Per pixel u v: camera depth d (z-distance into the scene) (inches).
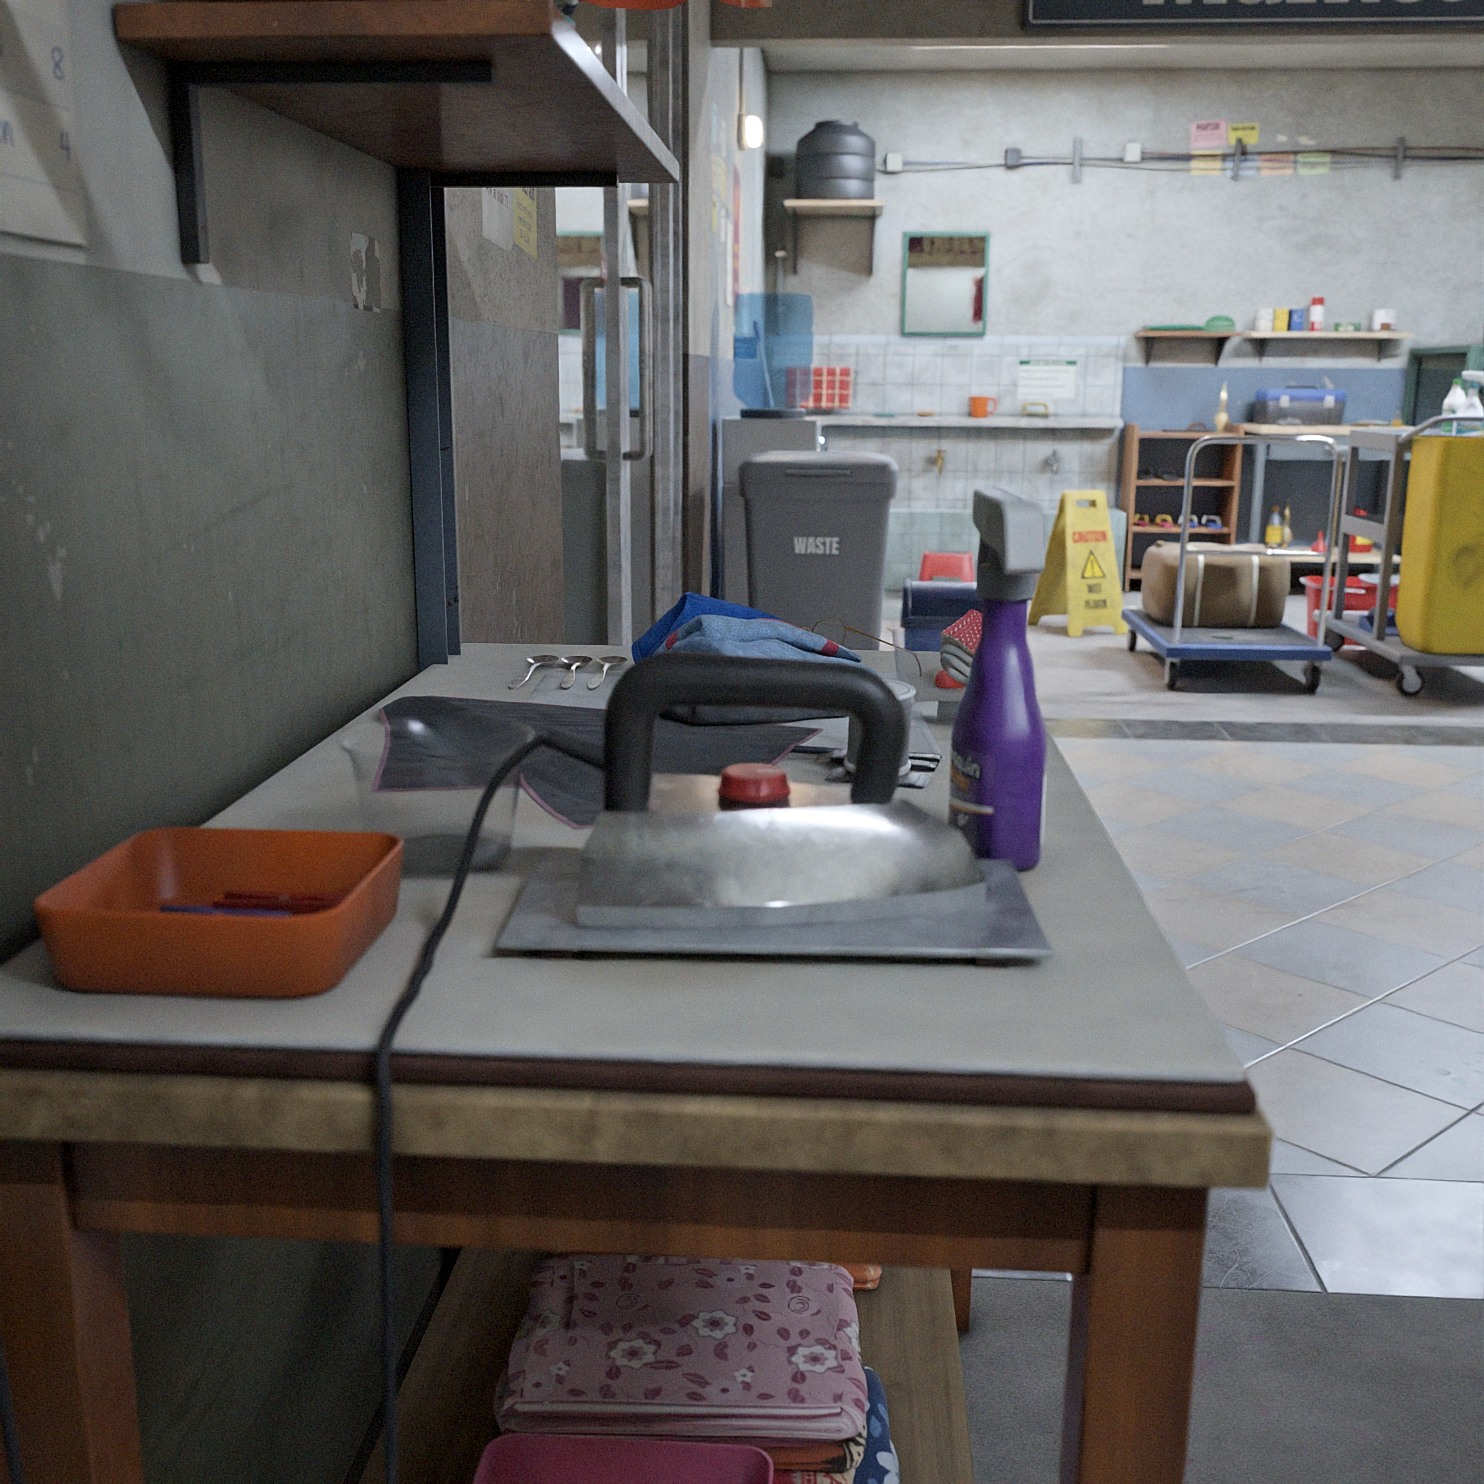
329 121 46.94
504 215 76.11
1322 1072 98.21
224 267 42.18
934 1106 26.61
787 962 30.96
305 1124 27.09
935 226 313.92
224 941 28.37
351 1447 55.98
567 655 64.54
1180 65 300.92
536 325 84.81
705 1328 48.29
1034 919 32.14
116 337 36.03
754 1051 26.92
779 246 315.17
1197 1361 69.25
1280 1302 73.72
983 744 35.99
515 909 32.52
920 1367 52.96
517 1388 45.56
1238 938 121.61
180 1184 28.70
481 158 54.79
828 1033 27.63
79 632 34.59
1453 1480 61.88
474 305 70.59
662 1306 49.54
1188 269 312.51
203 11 35.23
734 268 231.41
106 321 35.52
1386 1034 103.98
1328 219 308.53
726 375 221.16
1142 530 313.07
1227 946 119.88
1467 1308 73.35
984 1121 26.22
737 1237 28.16
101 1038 27.63
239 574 43.72
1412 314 311.57
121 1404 31.19
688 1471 42.17
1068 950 31.72
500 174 58.66
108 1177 28.77
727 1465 42.07
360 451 54.41
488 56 37.14
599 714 53.04
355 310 53.51
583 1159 26.88
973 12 181.44
